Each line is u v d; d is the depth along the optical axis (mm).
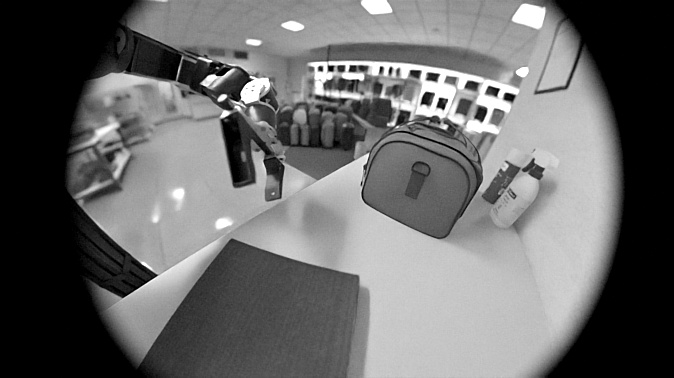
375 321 153
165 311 107
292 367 91
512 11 1124
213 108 4658
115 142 1919
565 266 140
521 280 190
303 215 293
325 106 3310
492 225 325
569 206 175
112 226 732
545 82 308
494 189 395
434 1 1672
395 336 138
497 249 257
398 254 241
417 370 106
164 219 992
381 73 4968
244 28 3366
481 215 358
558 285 137
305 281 163
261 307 130
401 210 287
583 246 120
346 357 104
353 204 341
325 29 3706
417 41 3531
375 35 3750
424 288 192
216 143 2613
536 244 231
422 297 180
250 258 174
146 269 203
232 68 221
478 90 3494
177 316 96
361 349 126
